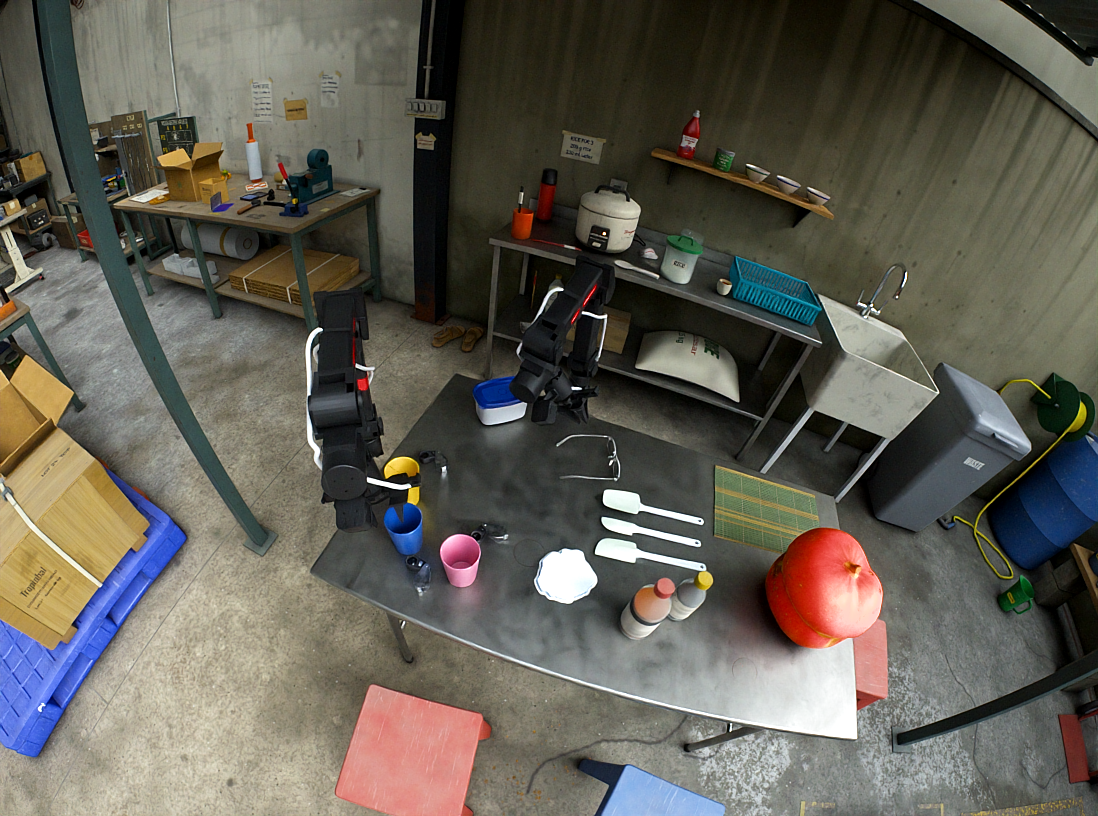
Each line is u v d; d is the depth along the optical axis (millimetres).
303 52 1746
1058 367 1668
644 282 1745
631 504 1008
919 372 1717
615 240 1781
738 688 738
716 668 765
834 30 1197
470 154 2028
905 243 1678
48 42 277
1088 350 1517
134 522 1114
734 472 1156
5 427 1028
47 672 739
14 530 678
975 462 1607
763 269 1907
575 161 1934
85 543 912
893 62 1188
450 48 1586
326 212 1921
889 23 1085
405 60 1730
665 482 1094
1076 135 967
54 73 320
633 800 773
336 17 1592
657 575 901
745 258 2019
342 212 2066
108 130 2180
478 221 2283
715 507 1057
